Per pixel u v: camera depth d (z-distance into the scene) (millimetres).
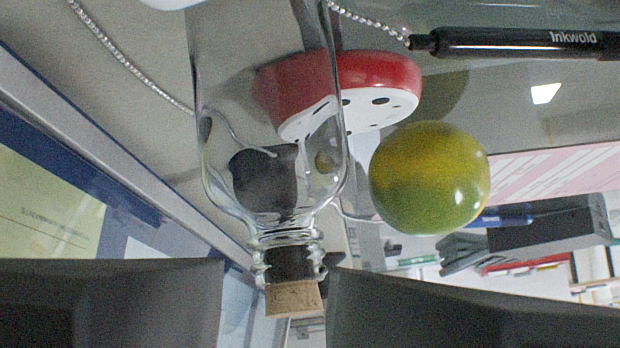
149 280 90
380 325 109
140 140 419
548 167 635
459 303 83
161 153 448
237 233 736
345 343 125
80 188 371
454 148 428
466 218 435
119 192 425
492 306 76
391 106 353
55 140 330
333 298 137
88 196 380
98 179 392
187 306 110
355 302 121
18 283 68
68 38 286
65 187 351
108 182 406
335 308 132
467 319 81
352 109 349
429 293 91
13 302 65
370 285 114
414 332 96
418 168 424
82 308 69
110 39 293
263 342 1065
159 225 509
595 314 74
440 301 88
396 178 429
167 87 350
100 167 374
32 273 71
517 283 4992
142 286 87
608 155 622
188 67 331
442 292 93
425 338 92
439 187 423
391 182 431
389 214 439
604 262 7932
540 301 88
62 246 358
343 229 799
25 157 310
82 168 369
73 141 328
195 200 577
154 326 94
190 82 348
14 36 277
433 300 90
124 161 393
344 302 127
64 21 272
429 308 91
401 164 429
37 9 261
